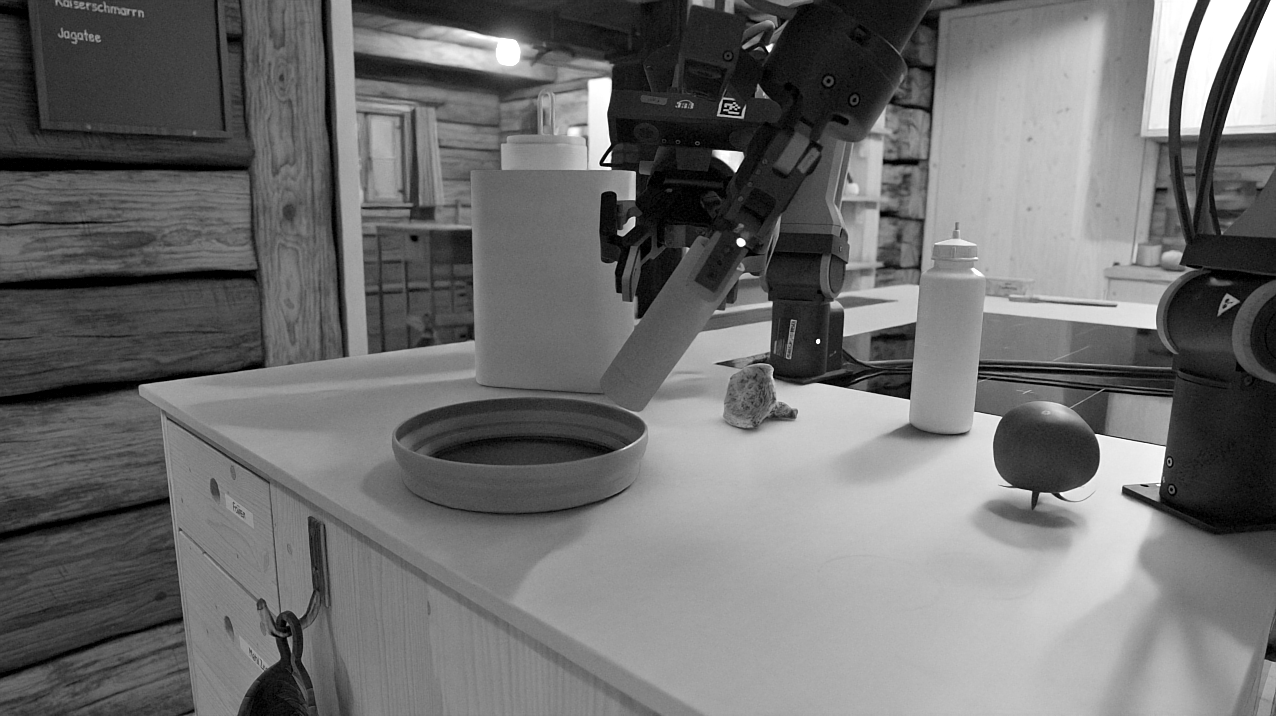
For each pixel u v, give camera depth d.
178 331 1.587
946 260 0.659
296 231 1.722
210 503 0.753
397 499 0.517
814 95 0.431
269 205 1.672
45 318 1.425
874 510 0.507
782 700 0.309
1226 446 0.477
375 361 0.974
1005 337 1.214
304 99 1.694
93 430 1.504
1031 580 0.411
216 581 0.774
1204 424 0.484
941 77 3.703
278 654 0.673
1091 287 3.371
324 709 0.614
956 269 0.659
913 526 0.481
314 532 0.568
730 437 0.666
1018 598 0.391
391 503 0.510
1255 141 2.927
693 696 0.311
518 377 0.832
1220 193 2.895
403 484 0.545
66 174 1.414
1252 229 0.484
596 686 0.367
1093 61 3.252
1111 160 3.255
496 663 0.426
